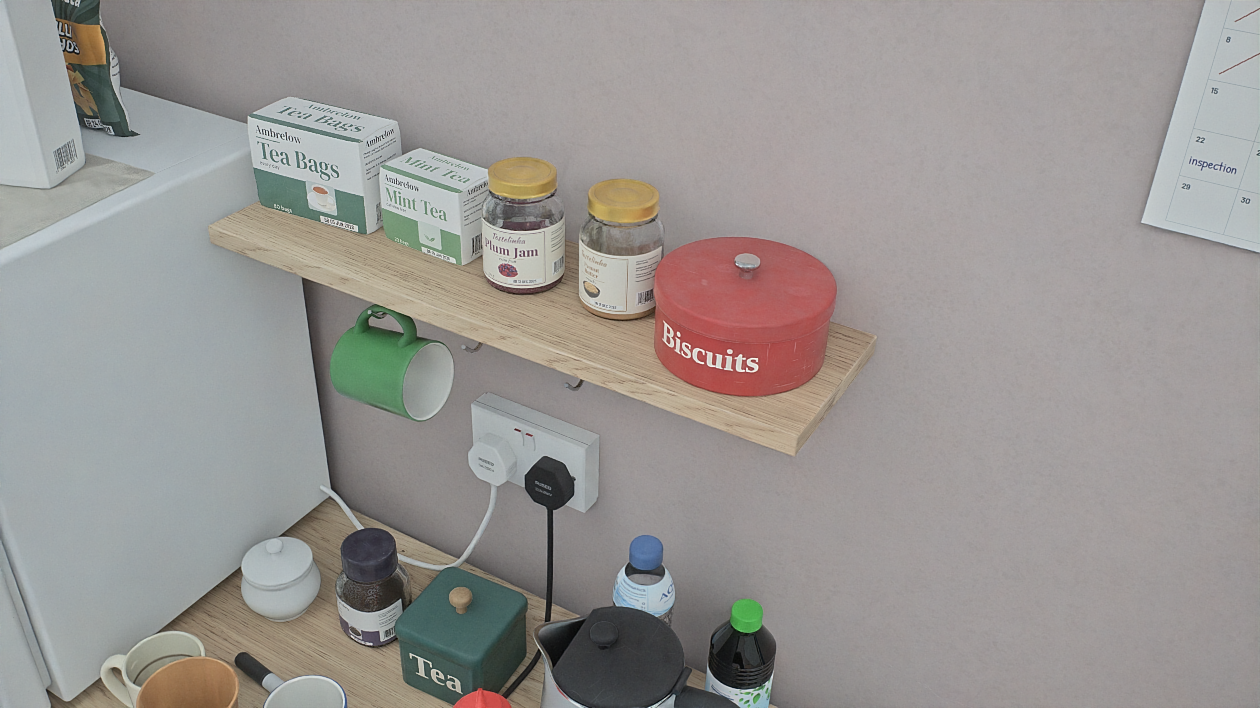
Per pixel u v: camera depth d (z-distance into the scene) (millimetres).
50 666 1154
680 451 1165
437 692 1219
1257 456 859
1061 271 873
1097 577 980
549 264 1009
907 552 1074
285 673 1251
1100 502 946
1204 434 873
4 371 1001
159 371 1158
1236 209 780
